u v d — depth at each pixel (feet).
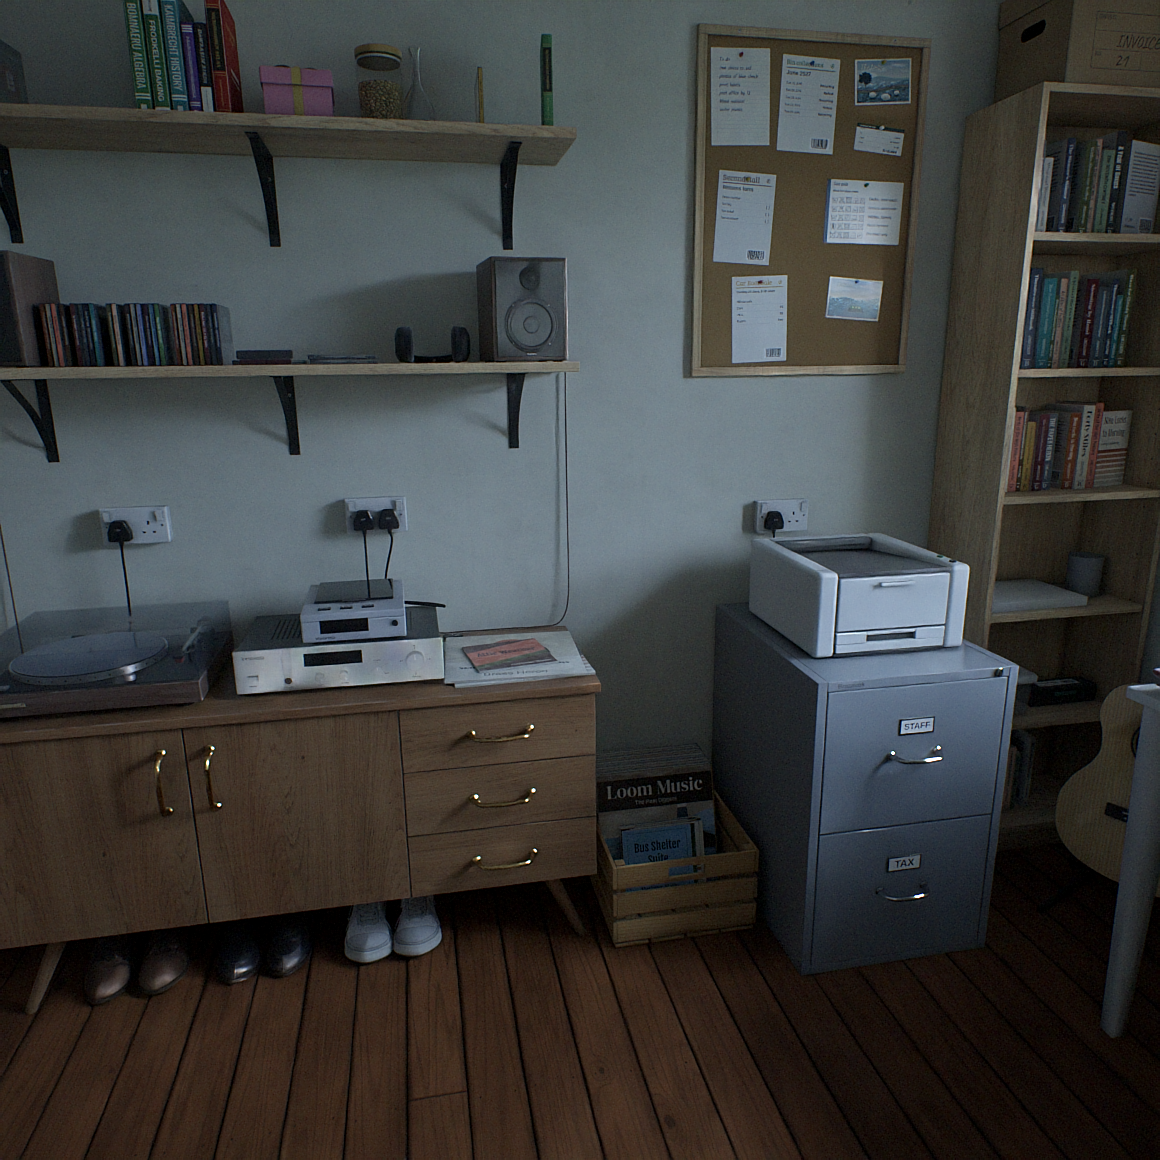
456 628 7.409
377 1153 5.020
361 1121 5.234
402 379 6.823
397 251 6.588
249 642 6.067
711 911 6.832
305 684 5.986
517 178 6.630
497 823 6.312
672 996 6.235
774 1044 5.786
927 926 6.546
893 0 6.860
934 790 6.247
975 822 6.393
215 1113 5.301
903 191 7.213
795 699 6.212
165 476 6.651
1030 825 7.937
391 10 6.191
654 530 7.549
